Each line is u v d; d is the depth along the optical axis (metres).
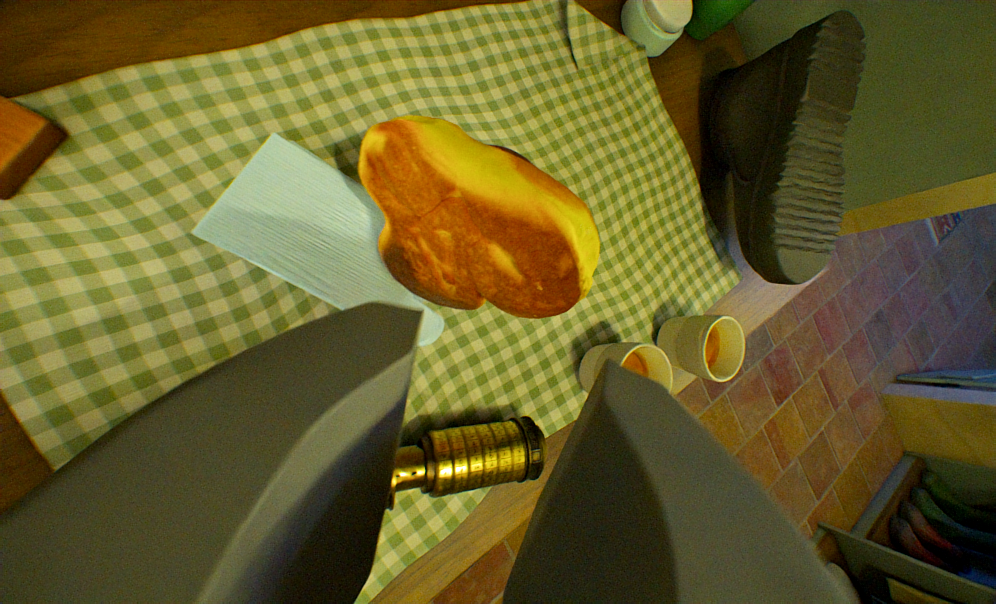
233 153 0.269
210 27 0.273
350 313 0.074
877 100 0.446
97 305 0.233
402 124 0.181
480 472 0.265
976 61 0.380
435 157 0.184
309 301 0.278
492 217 0.194
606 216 0.397
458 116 0.341
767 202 0.376
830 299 2.073
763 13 0.497
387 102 0.317
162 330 0.242
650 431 0.062
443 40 0.343
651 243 0.418
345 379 0.052
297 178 0.271
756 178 0.393
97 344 0.230
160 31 0.261
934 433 2.046
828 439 1.932
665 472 0.052
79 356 0.226
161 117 0.255
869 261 2.271
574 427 0.098
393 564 0.281
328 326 0.066
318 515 0.052
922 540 1.920
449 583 0.298
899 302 2.353
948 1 0.378
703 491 0.051
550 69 0.388
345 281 0.275
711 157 0.476
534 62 0.381
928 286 2.517
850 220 1.930
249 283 0.264
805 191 0.379
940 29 0.390
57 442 0.220
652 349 0.324
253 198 0.259
